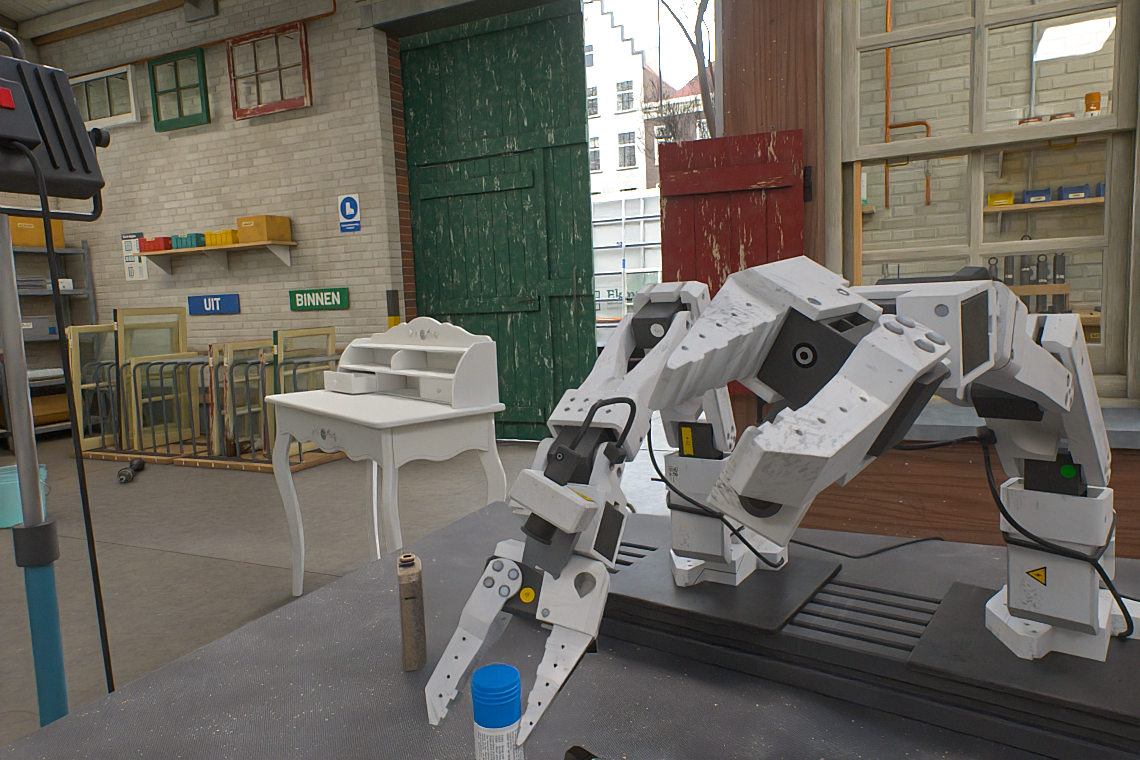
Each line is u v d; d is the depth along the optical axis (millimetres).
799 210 2270
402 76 6037
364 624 709
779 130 2314
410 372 2581
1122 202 2172
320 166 6019
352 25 5736
